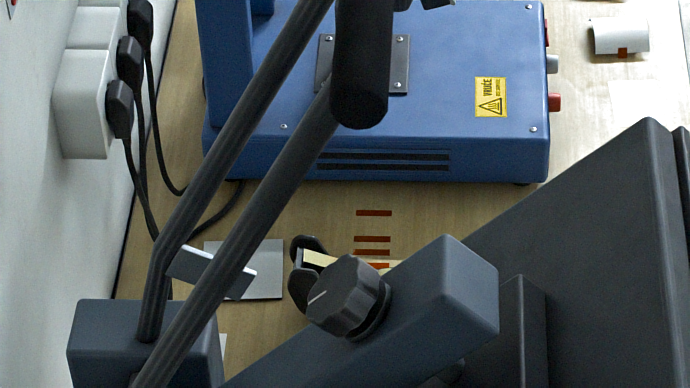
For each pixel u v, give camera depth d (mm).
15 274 1493
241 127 1194
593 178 1317
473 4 2148
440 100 2012
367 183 2034
